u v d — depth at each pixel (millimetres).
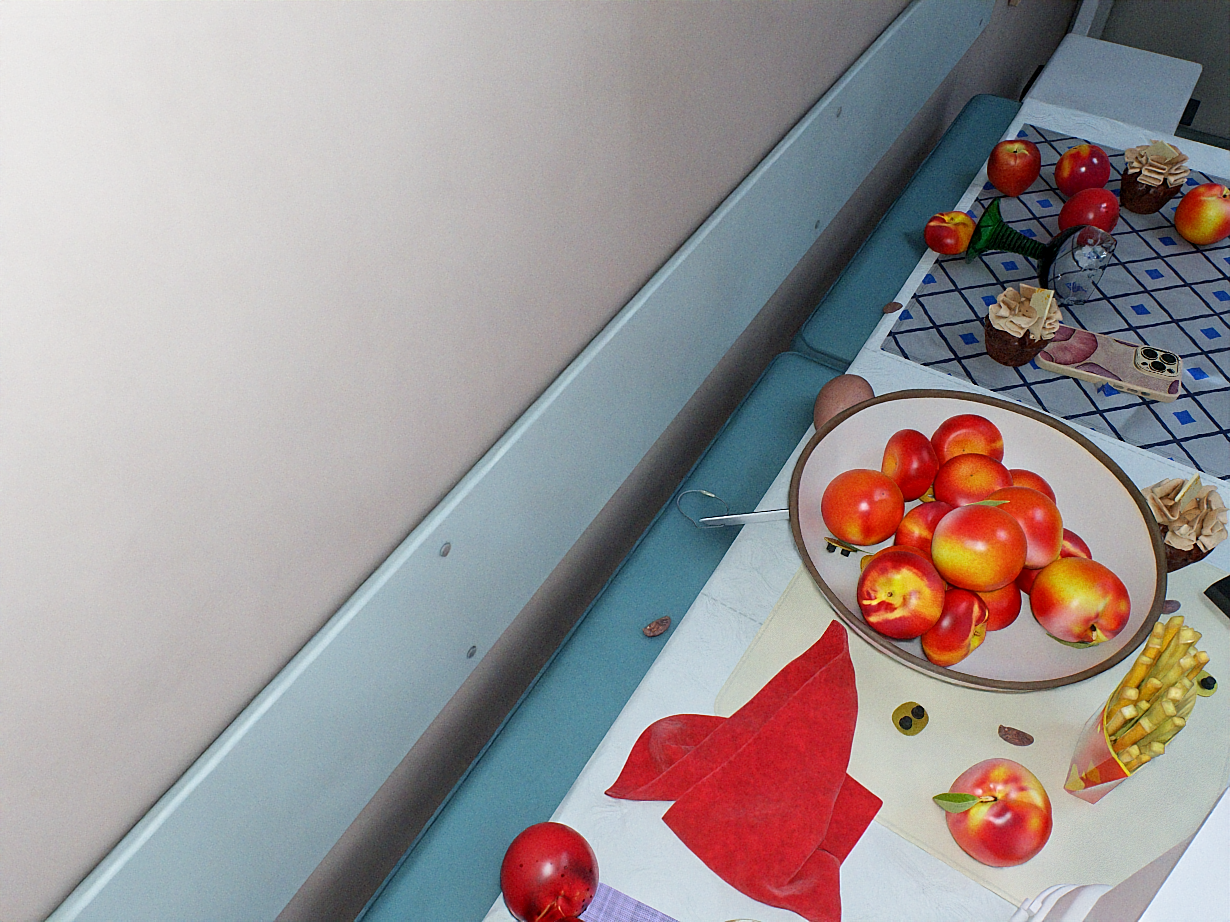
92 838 445
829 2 840
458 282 517
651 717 774
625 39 564
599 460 783
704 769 727
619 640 822
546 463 692
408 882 691
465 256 513
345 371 464
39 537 349
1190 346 1062
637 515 977
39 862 421
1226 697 781
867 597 734
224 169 353
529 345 618
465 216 497
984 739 758
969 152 1330
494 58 464
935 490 858
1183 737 759
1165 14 2343
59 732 398
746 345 1067
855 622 741
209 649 462
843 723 746
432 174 459
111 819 451
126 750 440
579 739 763
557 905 640
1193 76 1807
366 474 517
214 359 387
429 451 565
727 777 726
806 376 1035
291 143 375
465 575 651
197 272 362
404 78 415
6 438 321
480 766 751
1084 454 864
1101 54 1865
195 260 358
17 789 391
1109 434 975
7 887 410
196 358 379
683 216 753
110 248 325
